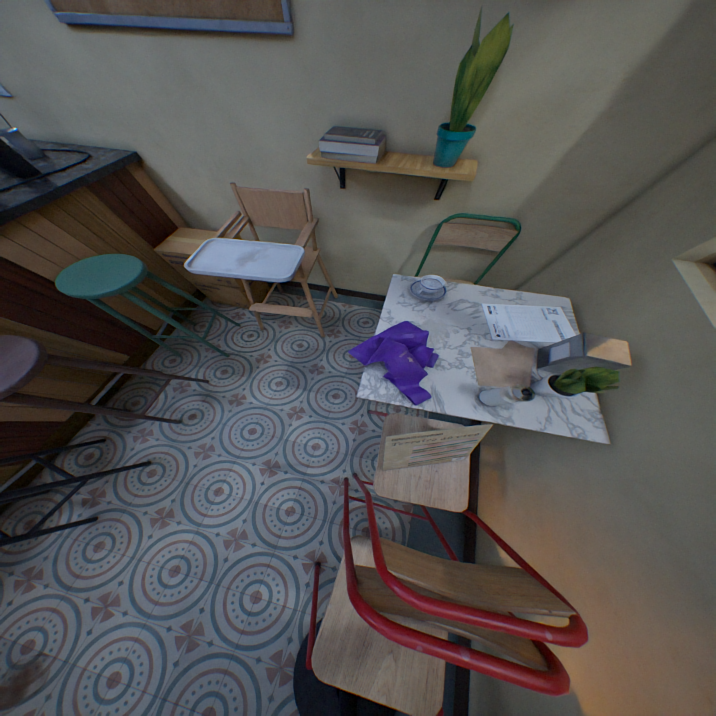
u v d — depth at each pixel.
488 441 1.075
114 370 0.872
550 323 0.734
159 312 0.973
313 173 0.925
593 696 0.467
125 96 0.808
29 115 0.949
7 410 0.917
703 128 0.595
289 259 0.844
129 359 1.328
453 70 0.592
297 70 0.654
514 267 1.159
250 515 1.024
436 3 0.507
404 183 0.886
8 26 0.697
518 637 0.378
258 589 0.900
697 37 0.480
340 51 0.603
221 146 0.901
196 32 0.626
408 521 1.020
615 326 0.684
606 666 0.464
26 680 0.776
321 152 0.744
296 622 0.855
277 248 0.878
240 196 0.923
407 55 0.585
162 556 0.947
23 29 0.697
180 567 0.931
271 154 0.889
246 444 1.180
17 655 0.805
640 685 0.415
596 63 0.536
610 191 0.768
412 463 0.725
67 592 0.889
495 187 0.831
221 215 1.252
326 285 1.694
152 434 1.200
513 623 0.327
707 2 0.444
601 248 0.831
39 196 0.789
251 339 1.525
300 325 1.593
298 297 1.733
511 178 0.793
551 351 0.626
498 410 0.583
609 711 0.440
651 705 0.397
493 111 0.648
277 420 1.246
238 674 0.789
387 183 0.899
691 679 0.369
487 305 0.772
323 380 1.375
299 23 0.574
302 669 0.785
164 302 1.402
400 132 0.738
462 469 0.750
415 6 0.516
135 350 1.333
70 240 0.922
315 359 1.451
